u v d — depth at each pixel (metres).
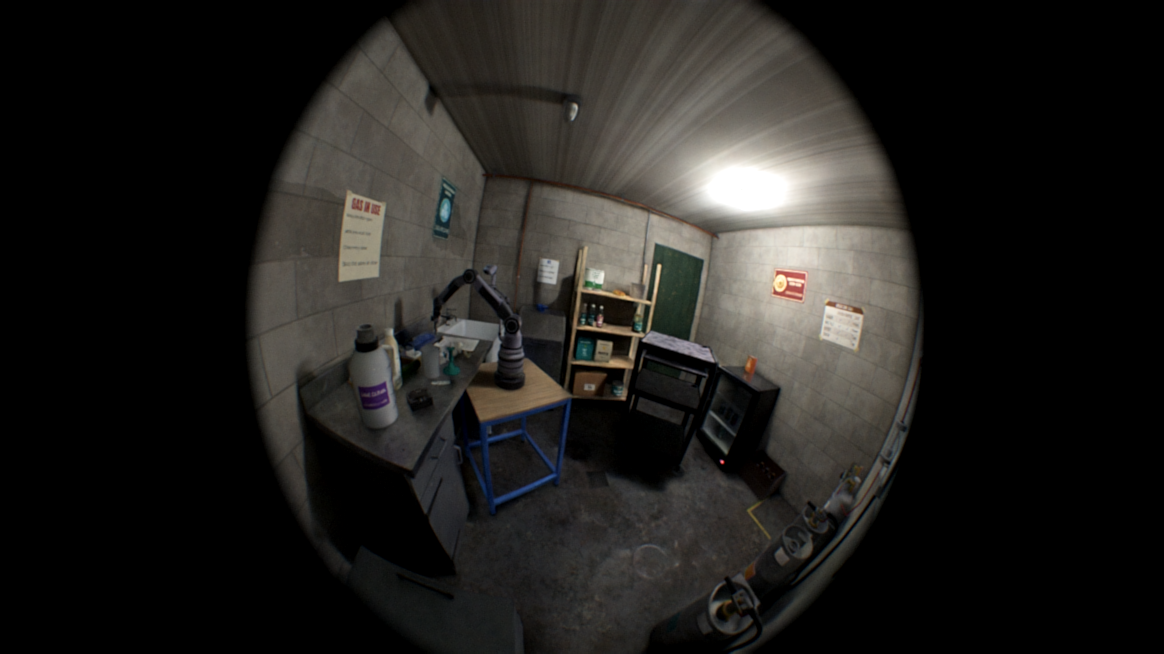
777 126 0.561
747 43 0.247
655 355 1.701
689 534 1.022
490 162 1.851
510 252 2.423
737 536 0.905
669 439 1.848
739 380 1.672
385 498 0.423
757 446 1.648
